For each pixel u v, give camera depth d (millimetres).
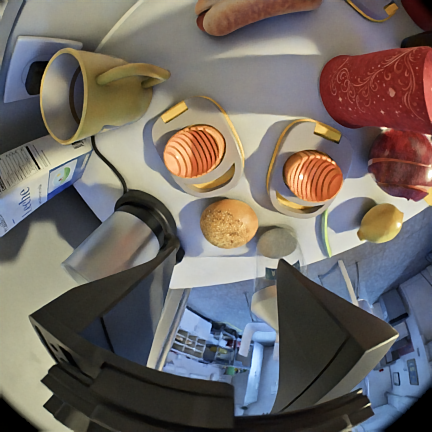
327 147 130
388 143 85
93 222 310
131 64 73
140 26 108
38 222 199
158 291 74
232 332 2991
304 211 177
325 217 176
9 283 110
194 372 2101
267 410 1853
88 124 91
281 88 125
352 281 1450
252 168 176
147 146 189
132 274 60
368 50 71
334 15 64
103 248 142
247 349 1468
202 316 2774
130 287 51
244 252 247
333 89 96
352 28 65
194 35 111
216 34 98
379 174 98
